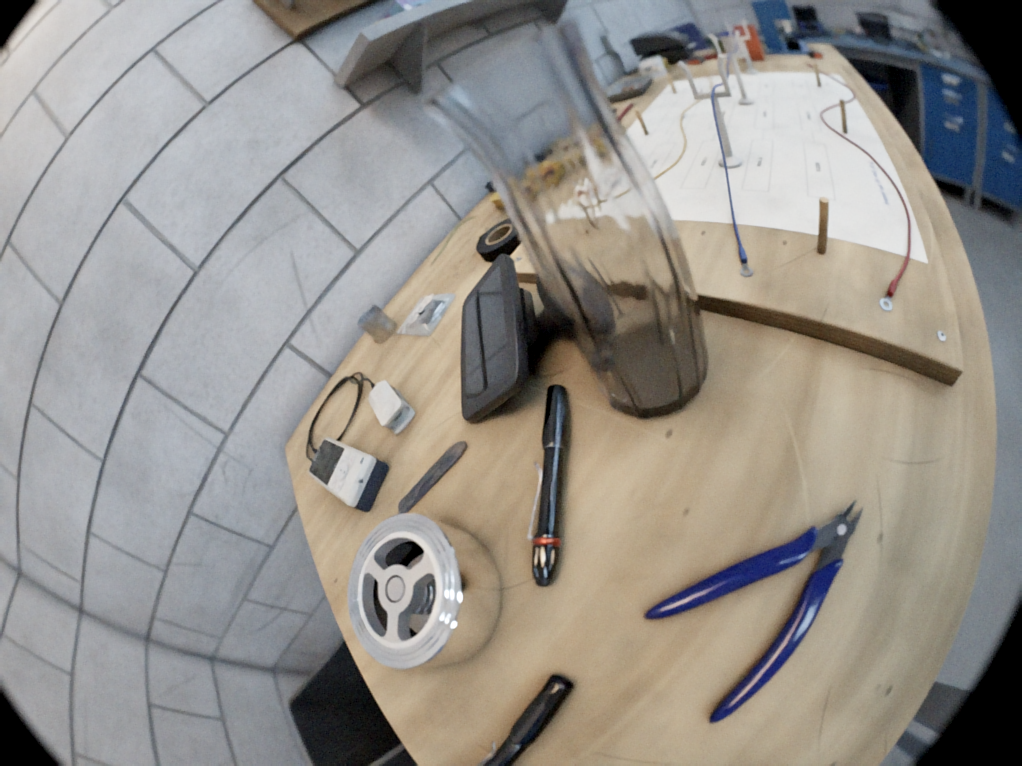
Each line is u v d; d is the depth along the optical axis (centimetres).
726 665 8.8
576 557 17.1
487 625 16.2
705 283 20.1
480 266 44.7
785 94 24.8
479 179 62.8
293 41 31.3
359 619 17.3
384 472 30.9
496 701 13.4
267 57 30.1
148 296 32.1
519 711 12.4
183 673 33.5
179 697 26.2
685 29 79.5
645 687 10.3
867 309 10.9
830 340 13.3
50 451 20.5
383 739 50.5
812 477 11.2
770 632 8.4
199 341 39.6
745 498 13.3
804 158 18.6
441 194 59.2
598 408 22.2
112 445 30.7
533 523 20.1
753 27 29.4
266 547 53.7
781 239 17.3
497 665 15.1
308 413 52.5
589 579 15.9
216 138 31.4
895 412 8.7
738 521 12.9
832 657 5.2
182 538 41.2
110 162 20.1
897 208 10.0
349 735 46.4
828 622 6.6
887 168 11.0
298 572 59.5
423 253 60.6
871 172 12.4
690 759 6.0
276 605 56.9
